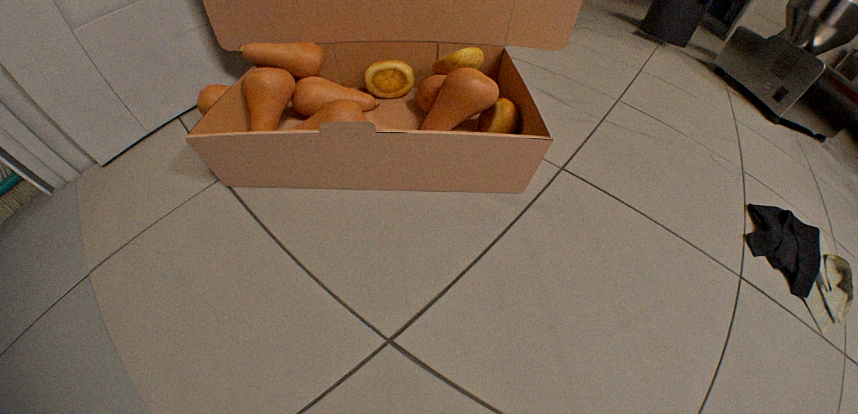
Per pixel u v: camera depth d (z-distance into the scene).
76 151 0.280
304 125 0.319
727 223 0.312
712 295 0.242
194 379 0.166
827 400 0.120
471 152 0.262
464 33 0.370
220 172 0.281
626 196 0.333
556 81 0.522
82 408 0.110
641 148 0.403
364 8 0.330
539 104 0.456
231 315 0.212
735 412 0.148
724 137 0.467
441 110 0.332
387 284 0.249
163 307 0.204
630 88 0.548
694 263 0.270
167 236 0.256
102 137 0.289
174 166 0.325
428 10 0.337
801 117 0.523
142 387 0.147
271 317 0.217
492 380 0.195
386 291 0.244
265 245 0.263
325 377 0.188
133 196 0.286
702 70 0.778
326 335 0.213
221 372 0.176
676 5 0.812
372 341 0.213
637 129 0.438
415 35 0.373
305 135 0.237
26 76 0.148
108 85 0.260
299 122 0.390
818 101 0.454
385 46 0.388
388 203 0.307
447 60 0.355
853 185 0.439
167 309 0.203
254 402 0.164
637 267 0.268
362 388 0.186
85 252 0.222
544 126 0.262
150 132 0.362
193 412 0.145
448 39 0.379
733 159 0.417
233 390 0.167
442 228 0.291
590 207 0.318
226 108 0.289
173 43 0.310
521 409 0.178
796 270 0.240
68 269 0.202
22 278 0.172
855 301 0.205
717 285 0.250
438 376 0.198
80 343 0.154
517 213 0.308
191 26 0.316
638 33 0.962
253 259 0.252
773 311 0.219
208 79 0.404
